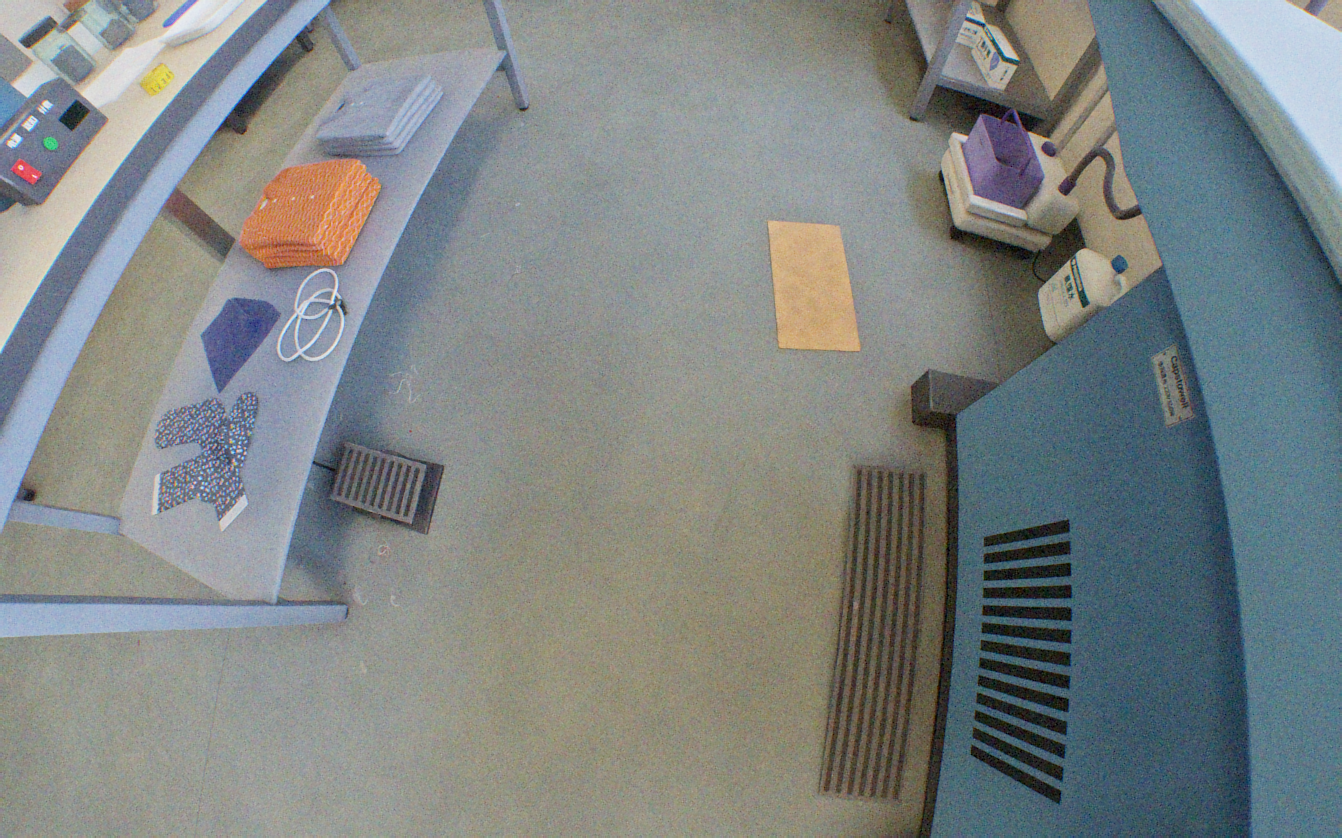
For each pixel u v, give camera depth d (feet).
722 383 3.423
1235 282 0.672
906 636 2.392
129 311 4.005
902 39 5.176
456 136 4.519
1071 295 3.163
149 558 2.942
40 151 0.963
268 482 2.409
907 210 4.003
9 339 0.780
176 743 2.402
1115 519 1.403
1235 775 0.703
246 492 2.385
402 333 3.648
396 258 3.939
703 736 2.618
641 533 3.074
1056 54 3.776
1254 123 0.563
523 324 3.631
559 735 2.624
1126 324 1.439
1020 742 1.622
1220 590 0.898
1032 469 2.014
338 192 2.796
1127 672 1.175
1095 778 1.159
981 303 3.647
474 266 3.854
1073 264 3.138
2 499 0.817
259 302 2.899
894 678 2.330
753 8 5.371
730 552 3.020
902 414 3.315
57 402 3.579
